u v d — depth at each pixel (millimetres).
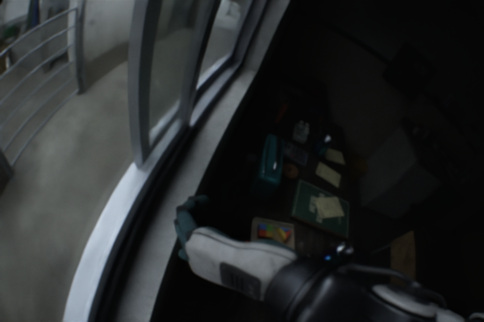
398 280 923
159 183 373
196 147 478
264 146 880
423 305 92
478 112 1493
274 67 1837
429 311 86
